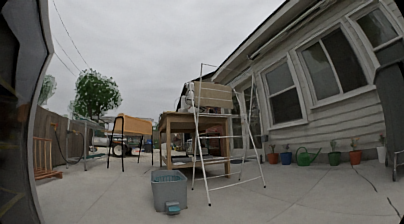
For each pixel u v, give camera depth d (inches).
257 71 109.47
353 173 23.76
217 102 58.71
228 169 62.53
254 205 29.43
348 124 39.31
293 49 70.54
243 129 136.59
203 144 428.04
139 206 30.17
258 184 46.40
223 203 33.71
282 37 75.78
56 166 46.04
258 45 101.11
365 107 29.58
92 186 37.51
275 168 67.68
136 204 31.16
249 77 120.03
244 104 136.46
